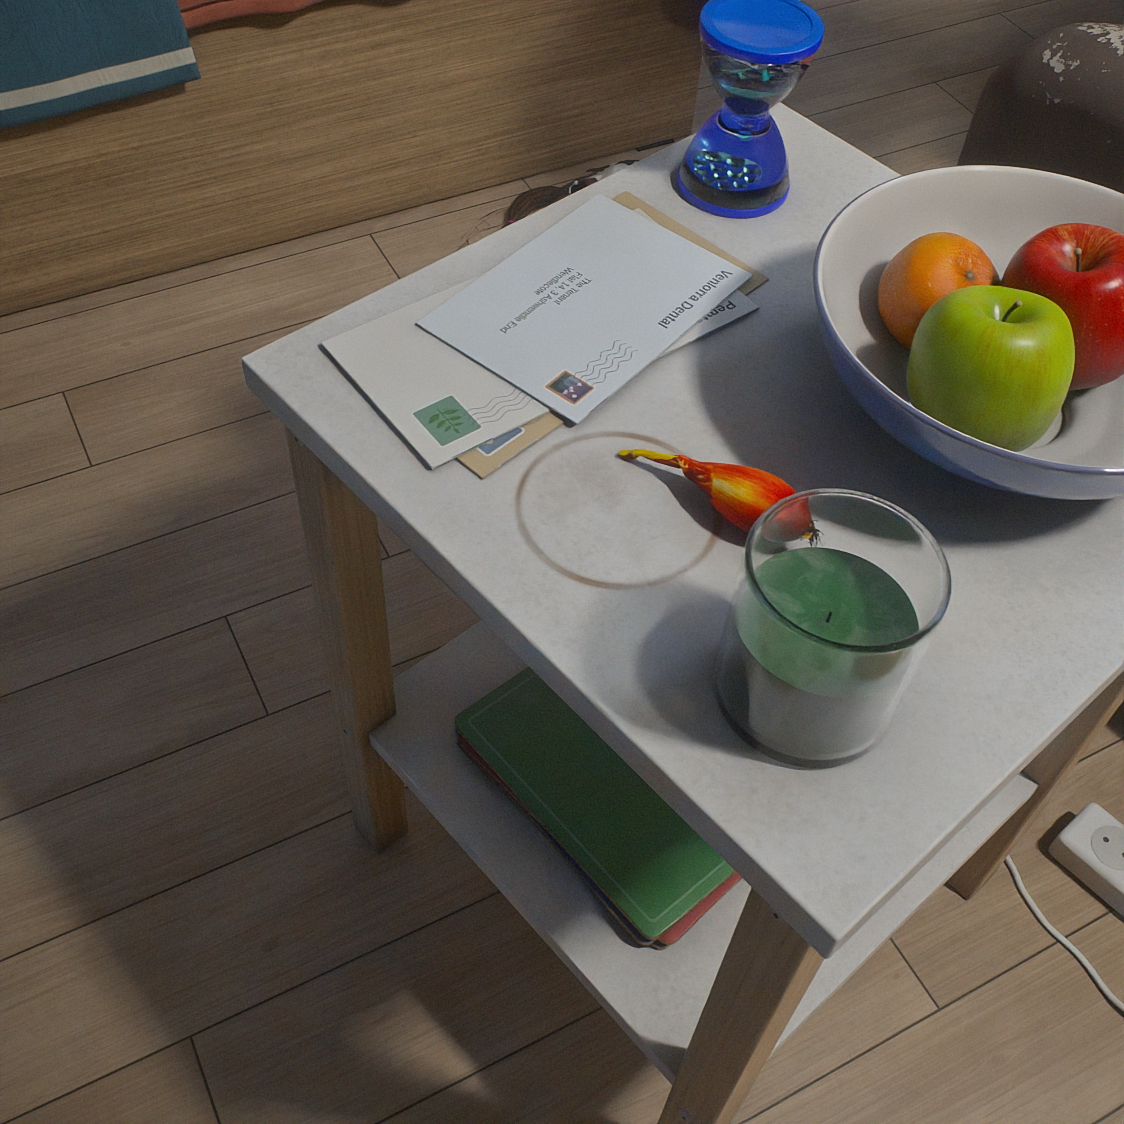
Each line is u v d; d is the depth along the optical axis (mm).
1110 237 618
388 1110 952
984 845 1020
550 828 862
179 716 1156
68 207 1414
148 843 1076
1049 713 552
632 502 617
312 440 646
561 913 849
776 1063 988
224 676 1185
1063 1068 996
